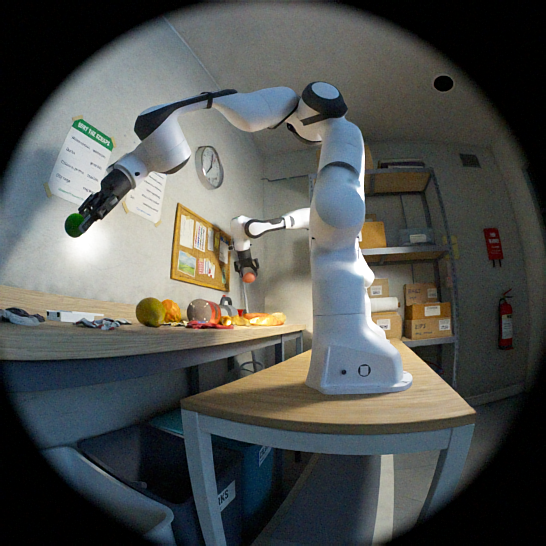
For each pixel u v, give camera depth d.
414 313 1.480
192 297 1.226
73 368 0.212
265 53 1.187
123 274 0.809
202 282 1.304
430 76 1.127
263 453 0.745
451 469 0.194
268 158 2.452
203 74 1.280
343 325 0.454
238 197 1.819
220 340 0.504
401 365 0.417
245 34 1.011
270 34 1.017
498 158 1.577
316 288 0.500
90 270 0.666
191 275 1.211
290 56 1.212
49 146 0.456
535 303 1.293
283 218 1.293
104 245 0.725
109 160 0.712
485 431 1.008
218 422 0.338
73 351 0.197
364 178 1.802
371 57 1.120
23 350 0.138
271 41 1.079
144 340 0.305
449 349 1.673
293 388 0.462
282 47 1.131
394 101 1.518
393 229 1.973
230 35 1.009
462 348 1.631
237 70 1.338
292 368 0.677
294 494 0.753
